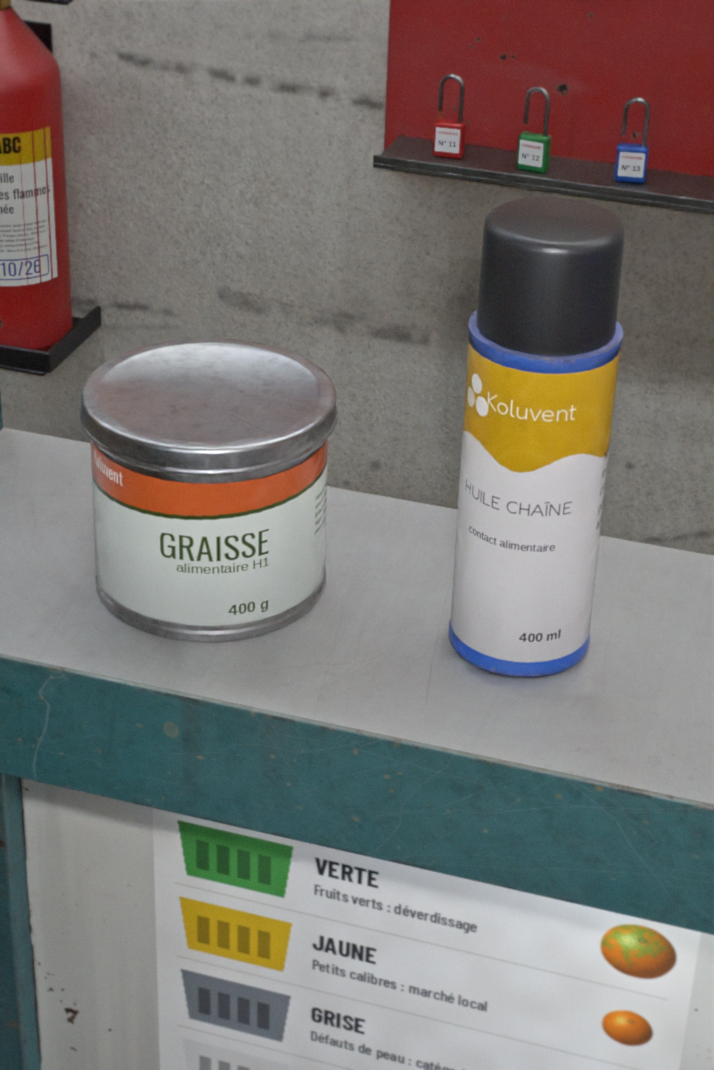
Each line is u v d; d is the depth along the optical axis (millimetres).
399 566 873
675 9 2304
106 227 2700
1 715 794
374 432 2729
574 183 2327
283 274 2652
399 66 2441
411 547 888
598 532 786
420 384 2670
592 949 1010
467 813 746
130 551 805
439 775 741
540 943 1019
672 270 2481
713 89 2336
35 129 2503
